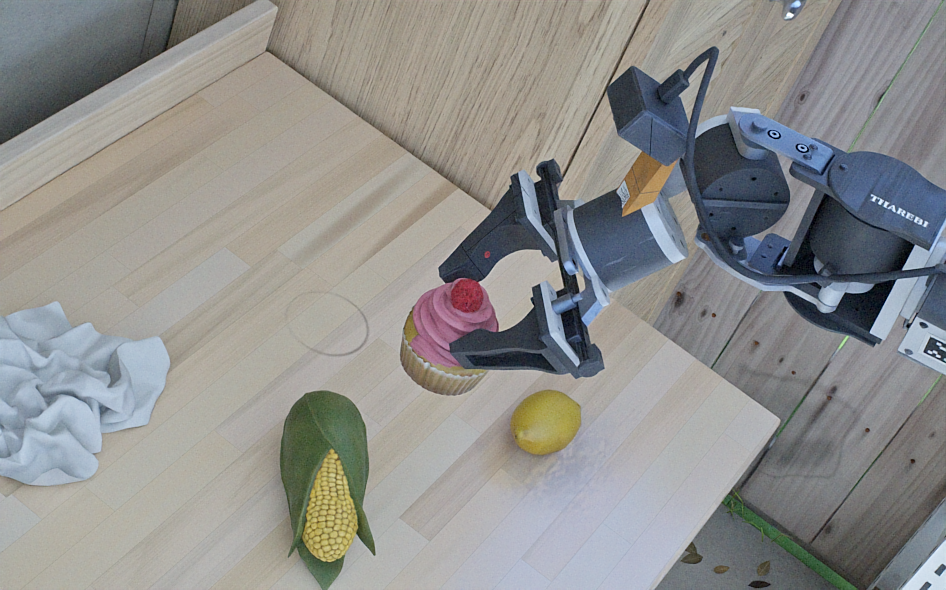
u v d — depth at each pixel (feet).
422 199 4.882
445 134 4.974
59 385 3.870
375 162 4.928
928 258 3.121
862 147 7.256
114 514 3.808
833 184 3.106
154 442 3.983
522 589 4.032
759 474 8.463
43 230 4.330
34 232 4.316
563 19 4.550
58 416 3.826
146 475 3.910
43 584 3.624
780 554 8.547
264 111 4.927
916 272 3.062
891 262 3.149
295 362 4.298
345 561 3.924
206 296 4.355
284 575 3.843
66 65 4.991
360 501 3.848
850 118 7.225
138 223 4.456
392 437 4.230
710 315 8.152
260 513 3.940
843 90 7.179
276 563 3.858
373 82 5.029
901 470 7.969
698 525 4.355
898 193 3.127
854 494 8.193
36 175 4.386
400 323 4.512
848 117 7.228
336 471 3.857
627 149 5.108
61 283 4.227
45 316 4.116
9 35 4.621
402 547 4.005
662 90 3.122
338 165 4.867
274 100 4.975
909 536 8.131
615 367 4.658
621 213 3.270
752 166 3.183
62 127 4.373
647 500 4.357
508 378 4.499
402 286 4.610
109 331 4.171
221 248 4.490
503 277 4.764
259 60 5.080
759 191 3.223
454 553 4.041
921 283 3.118
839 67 7.137
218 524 3.881
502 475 4.259
